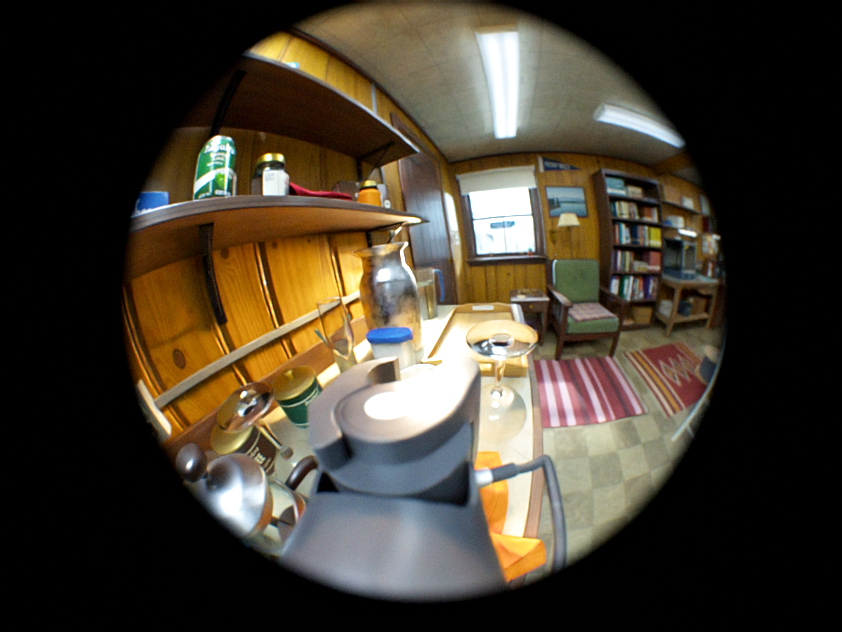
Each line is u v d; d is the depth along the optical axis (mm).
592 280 1441
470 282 2365
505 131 1074
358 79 431
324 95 192
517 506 98
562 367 1298
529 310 1659
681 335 656
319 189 432
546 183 1566
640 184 844
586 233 1541
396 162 828
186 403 93
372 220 455
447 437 52
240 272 254
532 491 110
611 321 1073
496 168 1744
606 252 1344
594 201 1356
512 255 2079
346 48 222
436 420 51
